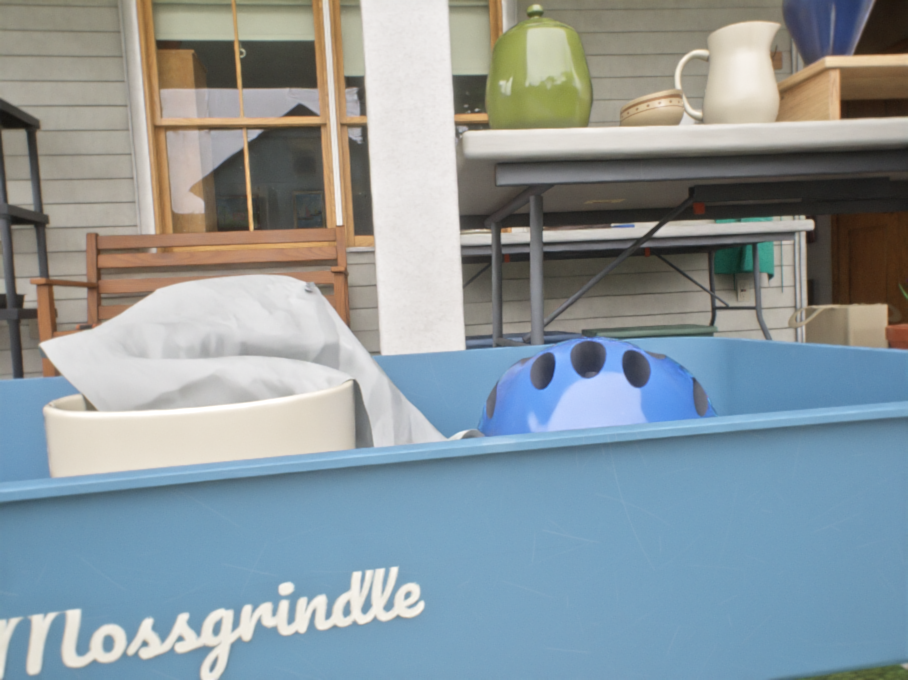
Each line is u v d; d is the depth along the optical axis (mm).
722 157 1153
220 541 246
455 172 959
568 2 3545
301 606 254
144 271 3351
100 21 3279
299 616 254
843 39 1255
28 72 3251
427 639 265
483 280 3555
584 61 1178
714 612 288
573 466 270
